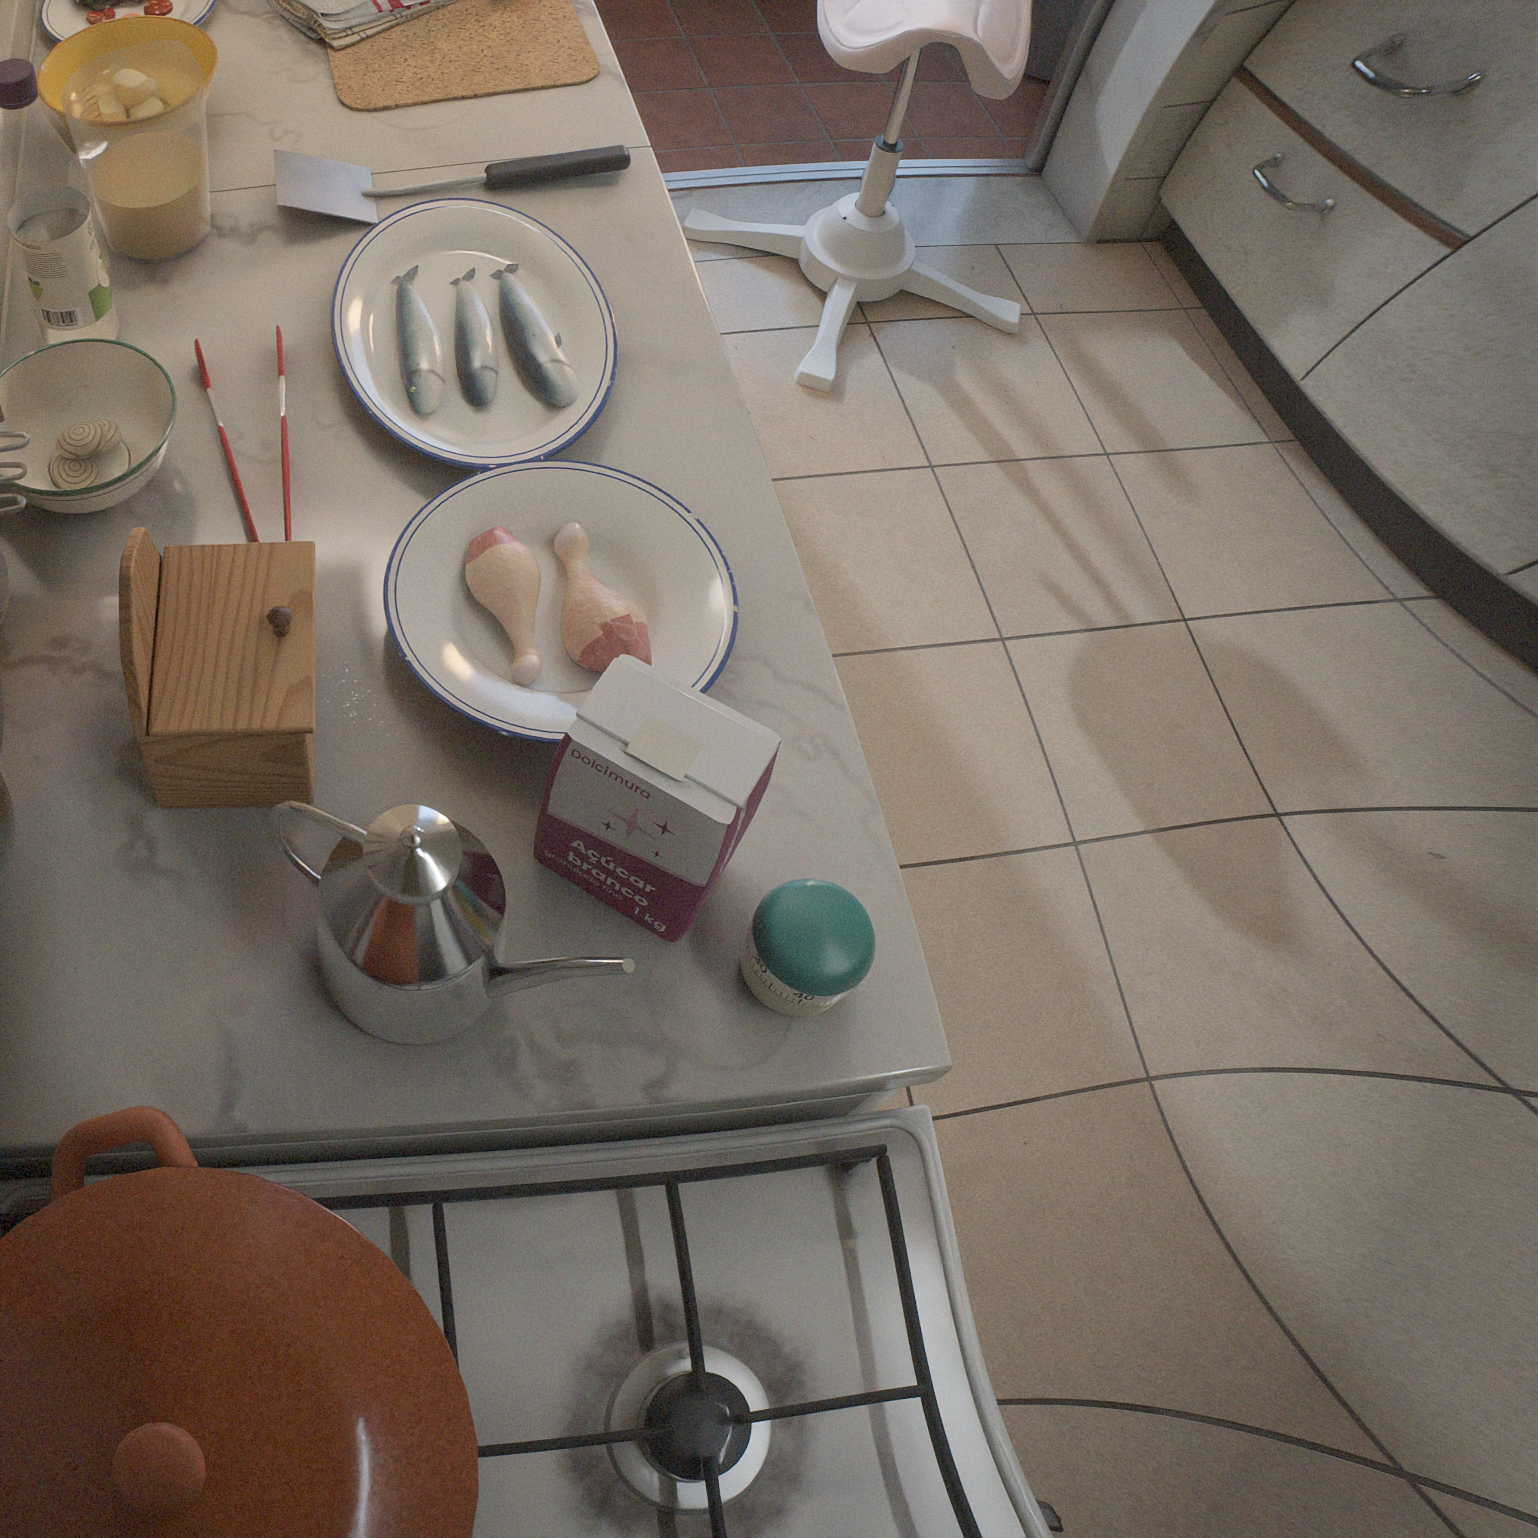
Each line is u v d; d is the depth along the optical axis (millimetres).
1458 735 1649
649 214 1062
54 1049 727
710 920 728
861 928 656
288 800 667
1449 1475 1262
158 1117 601
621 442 929
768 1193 680
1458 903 1529
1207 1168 1382
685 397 947
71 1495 482
